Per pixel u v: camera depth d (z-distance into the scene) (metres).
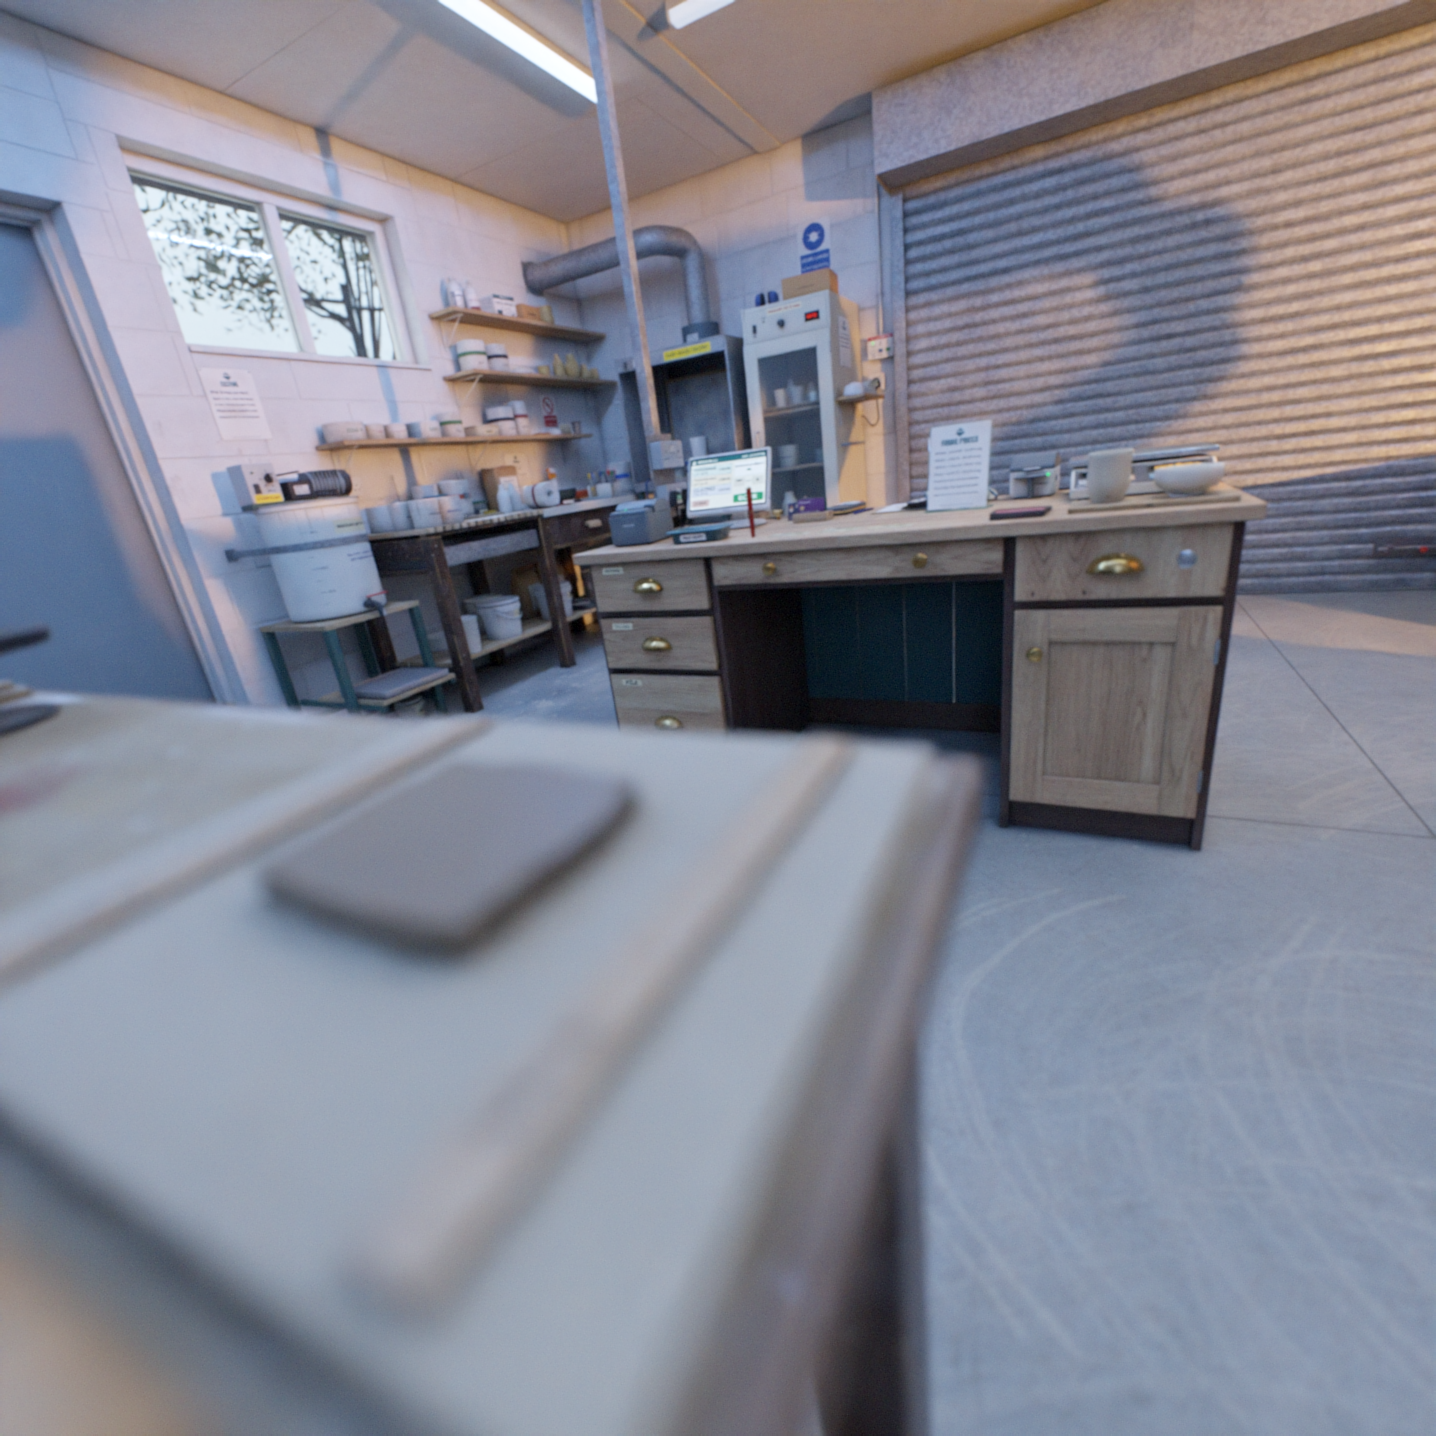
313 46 2.502
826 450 3.690
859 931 0.231
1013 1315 0.771
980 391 3.716
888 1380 0.448
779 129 3.602
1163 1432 0.667
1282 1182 0.865
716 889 0.246
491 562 4.070
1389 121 2.744
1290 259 3.009
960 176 3.425
